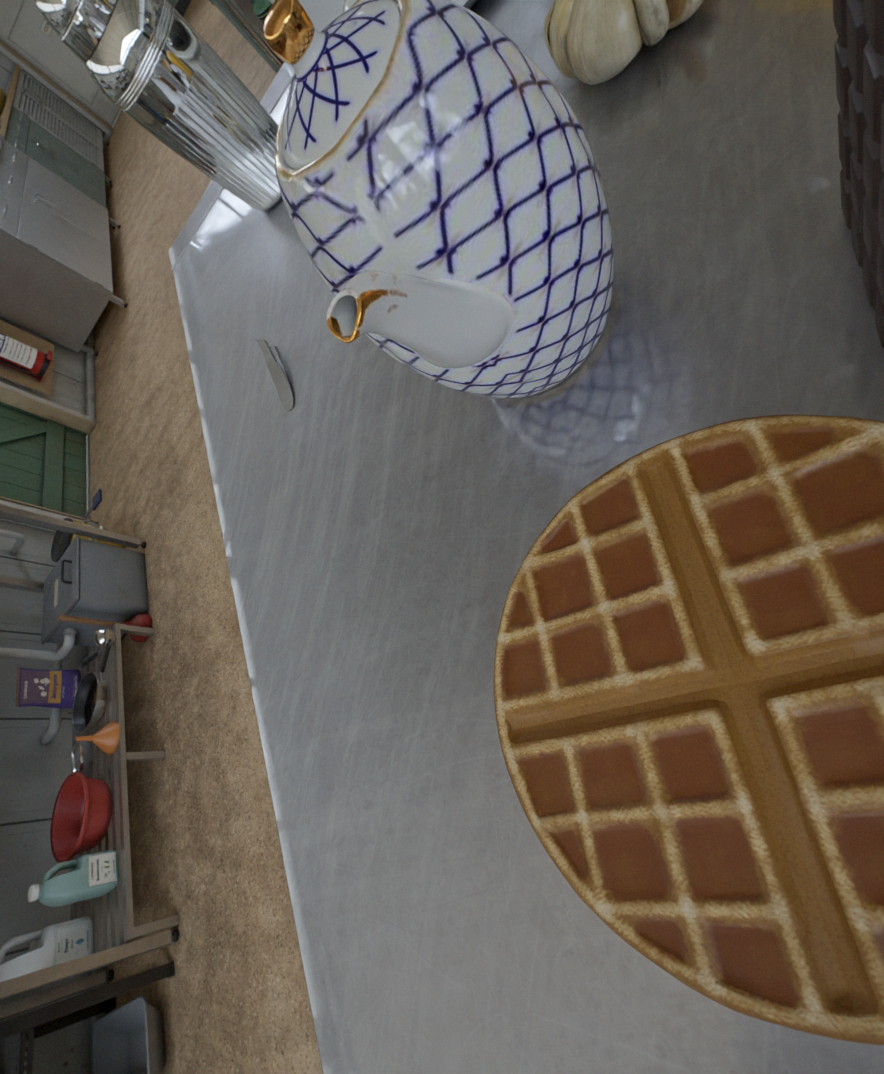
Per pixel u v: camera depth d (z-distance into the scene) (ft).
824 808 0.462
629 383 0.814
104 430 11.771
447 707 0.883
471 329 0.628
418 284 0.558
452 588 0.935
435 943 0.798
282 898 5.040
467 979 0.754
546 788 0.624
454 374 0.768
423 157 0.540
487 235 0.592
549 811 0.615
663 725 0.558
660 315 0.808
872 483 0.501
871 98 0.426
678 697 0.567
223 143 1.566
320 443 1.294
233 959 5.263
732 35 0.844
